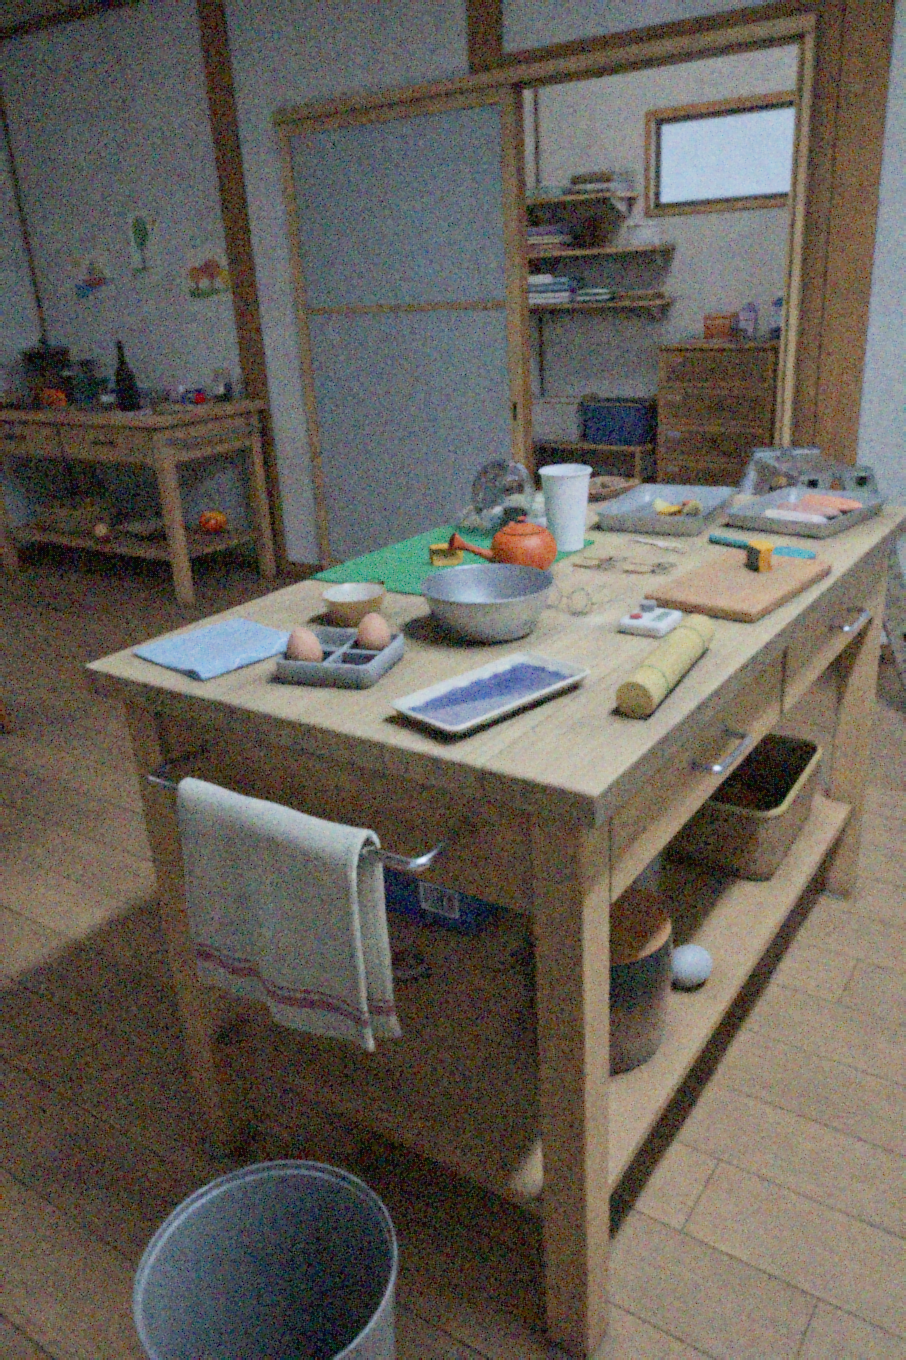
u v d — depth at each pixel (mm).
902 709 3194
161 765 1326
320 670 1276
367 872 1143
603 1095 1222
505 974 1726
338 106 3991
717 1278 1443
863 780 2192
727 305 5929
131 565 5393
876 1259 1457
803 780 1984
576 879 1077
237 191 4456
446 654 1373
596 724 1137
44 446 4808
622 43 3373
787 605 1490
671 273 6049
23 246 5334
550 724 1144
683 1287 1433
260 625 1506
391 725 1164
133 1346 1395
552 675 1261
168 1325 1126
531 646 1385
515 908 1155
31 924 2348
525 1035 1586
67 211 5106
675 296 6080
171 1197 1621
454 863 1186
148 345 5093
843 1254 1467
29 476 5573
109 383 5348
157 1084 1853
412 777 1120
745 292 5850
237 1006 1685
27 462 5550
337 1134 1723
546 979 1149
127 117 4687
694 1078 1798
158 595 4835
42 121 5000
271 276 4519
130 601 4766
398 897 1891
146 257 4902
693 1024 1589
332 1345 1273
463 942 1814
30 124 5053
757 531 1901
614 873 1139
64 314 5370
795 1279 1435
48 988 2128
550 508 1802
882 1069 1794
